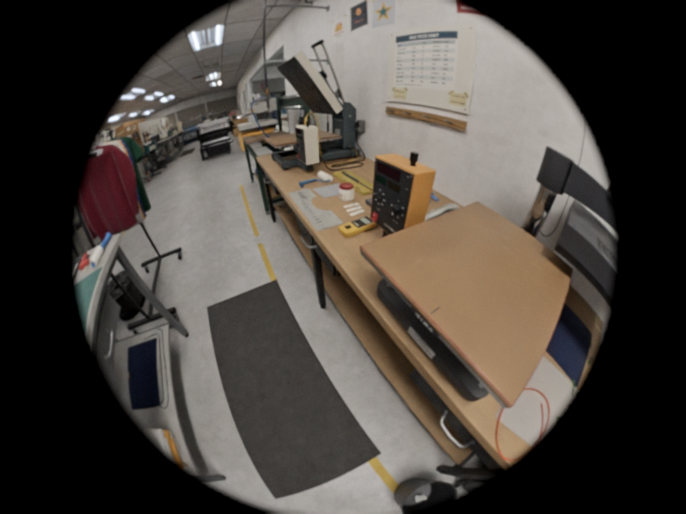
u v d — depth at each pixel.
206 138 4.451
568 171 0.351
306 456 0.688
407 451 0.700
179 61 2.192
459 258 0.408
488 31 0.415
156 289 1.425
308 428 0.807
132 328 0.996
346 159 1.574
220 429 0.730
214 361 1.042
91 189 0.632
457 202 1.049
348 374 1.050
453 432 0.619
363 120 1.451
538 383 0.322
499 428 0.269
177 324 1.046
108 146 0.606
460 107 0.783
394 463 0.655
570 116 0.346
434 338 0.424
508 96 0.559
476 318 0.296
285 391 0.956
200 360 1.029
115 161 0.693
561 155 0.343
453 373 0.357
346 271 0.655
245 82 5.922
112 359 0.353
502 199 0.801
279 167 1.453
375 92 1.236
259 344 1.166
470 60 0.597
